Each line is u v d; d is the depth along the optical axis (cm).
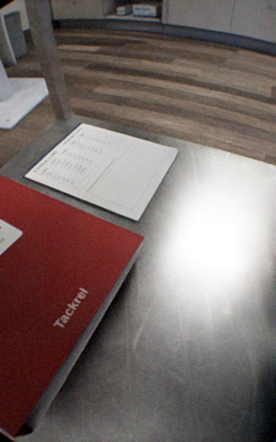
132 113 97.2
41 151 51.0
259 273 33.7
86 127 55.2
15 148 84.0
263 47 155.0
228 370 26.2
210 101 104.2
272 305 30.8
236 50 155.5
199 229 38.4
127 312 30.6
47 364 19.4
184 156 49.6
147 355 27.5
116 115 96.3
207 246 36.5
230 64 135.8
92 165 46.9
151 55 143.1
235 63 137.4
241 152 81.6
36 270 26.2
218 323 29.6
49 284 25.1
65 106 56.1
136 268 34.3
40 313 22.7
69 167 46.6
